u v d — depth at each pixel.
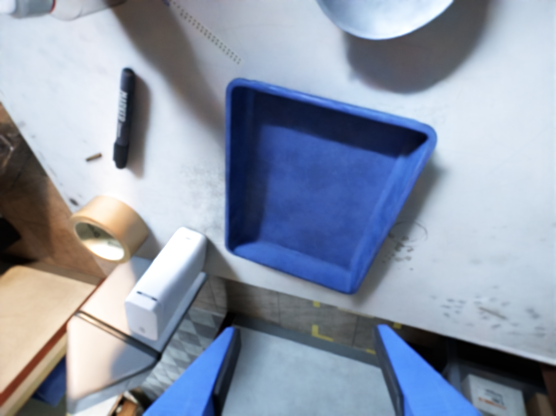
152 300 0.397
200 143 0.380
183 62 0.322
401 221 0.358
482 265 0.362
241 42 0.292
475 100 0.263
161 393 4.116
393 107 0.285
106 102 0.387
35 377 2.066
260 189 0.389
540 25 0.224
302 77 0.293
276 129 0.330
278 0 0.262
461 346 1.659
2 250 2.376
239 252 0.444
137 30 0.317
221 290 2.084
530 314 0.384
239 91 0.302
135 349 1.319
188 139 0.382
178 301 0.464
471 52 0.244
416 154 0.284
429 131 0.257
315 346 2.020
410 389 0.091
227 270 0.532
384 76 0.272
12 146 1.485
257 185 0.387
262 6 0.268
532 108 0.255
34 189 2.012
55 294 2.450
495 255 0.348
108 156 0.446
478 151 0.286
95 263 2.403
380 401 1.795
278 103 0.312
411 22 0.222
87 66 0.363
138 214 0.509
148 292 0.402
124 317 1.366
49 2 0.236
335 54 0.273
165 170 0.428
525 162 0.281
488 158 0.287
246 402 1.826
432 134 0.258
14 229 2.449
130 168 0.448
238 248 0.447
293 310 1.958
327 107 0.270
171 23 0.302
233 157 0.345
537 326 0.393
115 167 0.432
